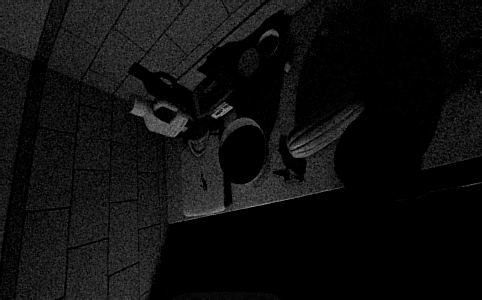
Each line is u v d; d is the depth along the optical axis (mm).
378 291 927
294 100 456
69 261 417
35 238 374
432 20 317
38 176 401
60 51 434
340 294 606
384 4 364
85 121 523
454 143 284
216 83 498
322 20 437
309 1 458
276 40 471
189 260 781
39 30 382
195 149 613
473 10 286
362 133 315
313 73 435
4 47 393
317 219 1124
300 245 911
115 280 499
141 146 689
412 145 284
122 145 616
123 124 638
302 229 1141
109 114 598
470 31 286
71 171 463
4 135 367
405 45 336
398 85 336
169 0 392
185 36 485
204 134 593
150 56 517
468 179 787
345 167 337
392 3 356
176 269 705
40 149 415
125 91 627
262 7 447
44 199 402
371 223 970
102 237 495
